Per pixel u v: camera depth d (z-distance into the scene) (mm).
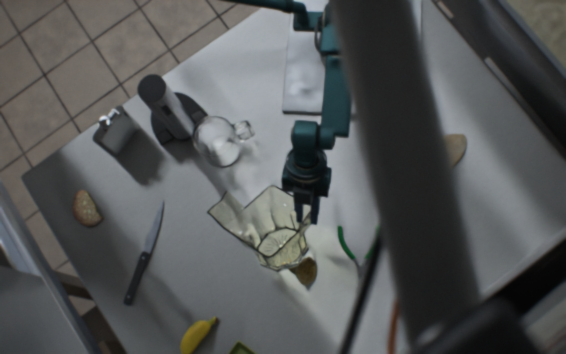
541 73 1491
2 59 2653
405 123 381
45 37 2653
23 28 2674
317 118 1622
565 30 1569
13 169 2543
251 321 1533
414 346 346
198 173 1622
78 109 2568
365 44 385
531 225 1514
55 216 1637
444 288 376
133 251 1597
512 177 1542
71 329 1463
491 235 1519
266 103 1643
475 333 310
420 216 379
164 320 1554
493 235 1518
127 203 1625
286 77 1638
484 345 308
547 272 1764
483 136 1570
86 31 2639
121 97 2559
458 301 375
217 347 1528
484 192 1542
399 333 1493
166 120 1497
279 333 1521
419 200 379
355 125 1608
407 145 381
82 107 2568
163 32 2601
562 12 1581
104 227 1618
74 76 2601
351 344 498
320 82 1626
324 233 1560
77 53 2621
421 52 386
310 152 1192
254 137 1627
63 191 1649
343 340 500
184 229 1596
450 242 377
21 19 2684
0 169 2549
